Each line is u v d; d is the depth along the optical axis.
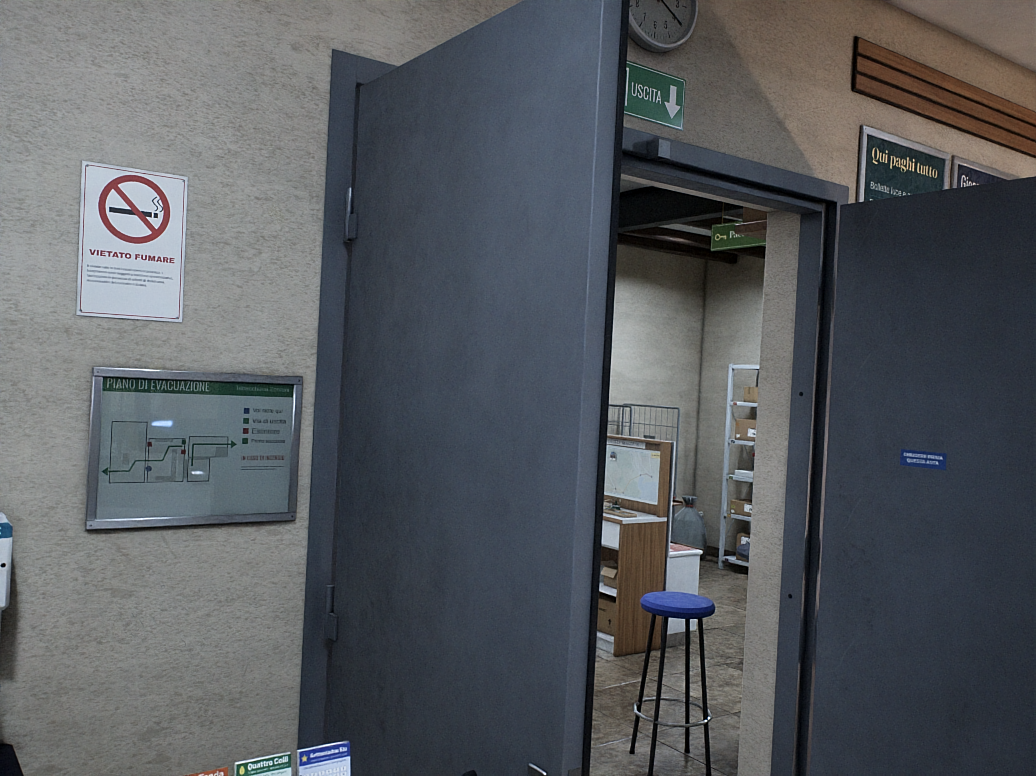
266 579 2.040
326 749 1.411
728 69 2.822
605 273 1.410
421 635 1.759
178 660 1.936
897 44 3.317
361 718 1.953
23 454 1.756
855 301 3.027
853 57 3.174
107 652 1.855
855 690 2.974
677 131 2.708
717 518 9.472
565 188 1.444
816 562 3.158
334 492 2.121
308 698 2.103
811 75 3.049
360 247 2.044
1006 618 2.592
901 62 3.307
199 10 1.913
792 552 3.199
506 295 1.567
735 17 2.831
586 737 1.416
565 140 1.449
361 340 2.022
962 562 2.701
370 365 1.981
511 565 1.525
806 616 3.180
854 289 3.032
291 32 2.028
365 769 1.929
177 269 1.904
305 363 2.074
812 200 3.118
